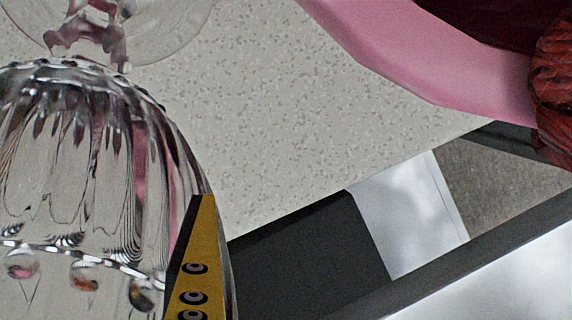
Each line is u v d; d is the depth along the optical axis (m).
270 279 1.161
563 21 0.196
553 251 0.571
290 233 1.157
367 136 0.480
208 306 0.105
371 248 1.182
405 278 0.602
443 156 1.448
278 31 0.462
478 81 0.202
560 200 0.610
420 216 1.297
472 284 0.563
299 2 0.208
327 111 0.473
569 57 0.194
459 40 0.200
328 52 0.469
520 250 0.566
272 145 0.470
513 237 0.586
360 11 0.194
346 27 0.196
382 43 0.196
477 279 0.563
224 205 0.470
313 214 1.159
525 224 0.598
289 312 1.174
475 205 1.473
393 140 0.483
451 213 1.318
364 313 0.578
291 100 0.469
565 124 0.196
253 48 0.460
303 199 0.479
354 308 0.593
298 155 0.474
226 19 0.455
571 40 0.194
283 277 1.164
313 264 1.170
